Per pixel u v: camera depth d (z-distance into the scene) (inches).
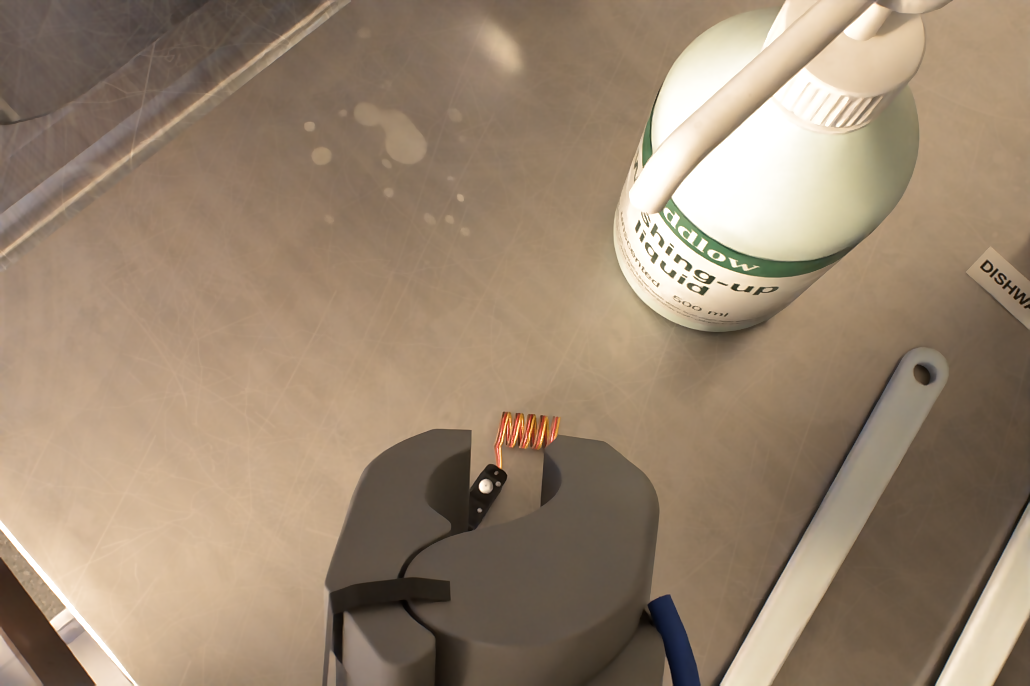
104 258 14.24
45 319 13.97
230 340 14.02
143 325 14.01
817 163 9.91
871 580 13.59
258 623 13.06
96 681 36.49
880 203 10.47
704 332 14.39
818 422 14.13
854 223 10.45
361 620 6.89
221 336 14.03
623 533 8.29
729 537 13.65
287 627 13.07
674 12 15.72
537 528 8.29
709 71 10.41
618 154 15.05
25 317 13.96
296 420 13.77
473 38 15.43
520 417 13.47
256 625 13.06
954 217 15.05
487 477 12.63
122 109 14.74
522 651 6.73
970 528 13.84
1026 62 15.80
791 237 10.45
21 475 13.40
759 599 13.46
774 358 14.34
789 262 10.96
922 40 9.04
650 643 7.65
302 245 14.43
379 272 14.38
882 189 10.38
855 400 14.24
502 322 14.28
